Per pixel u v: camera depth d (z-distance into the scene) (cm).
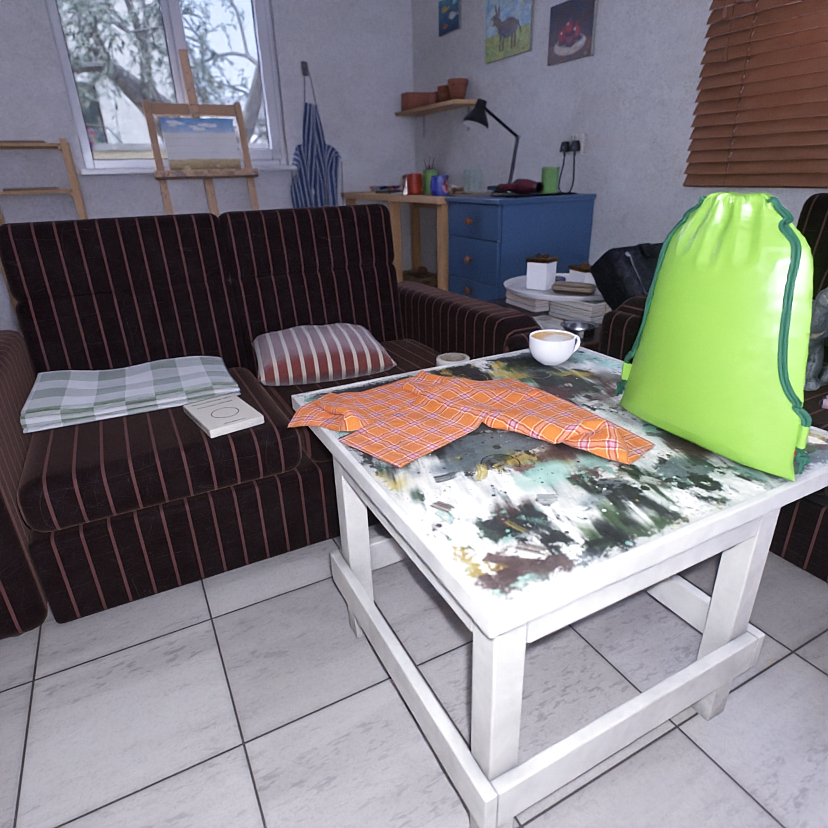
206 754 96.7
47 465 116.0
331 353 152.4
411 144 405.3
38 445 125.7
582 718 101.2
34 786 92.4
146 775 93.6
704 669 86.9
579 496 77.5
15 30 287.7
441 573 65.5
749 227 75.9
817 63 171.4
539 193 287.4
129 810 88.5
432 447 91.9
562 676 109.7
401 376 124.9
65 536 114.9
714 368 81.8
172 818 87.2
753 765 92.5
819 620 121.3
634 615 124.1
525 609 58.8
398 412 105.1
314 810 87.7
